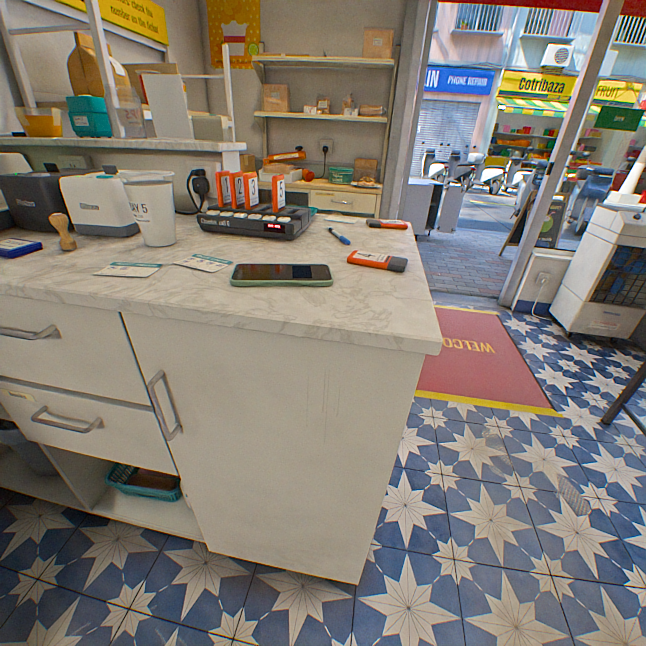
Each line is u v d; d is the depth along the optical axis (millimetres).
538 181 4710
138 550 904
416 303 430
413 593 852
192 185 760
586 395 1612
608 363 1877
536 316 2361
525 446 1312
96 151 804
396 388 417
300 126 2021
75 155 795
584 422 1444
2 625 723
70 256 518
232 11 1753
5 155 628
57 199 596
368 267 541
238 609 801
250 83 1936
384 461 503
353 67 1784
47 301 444
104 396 542
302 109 1968
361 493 562
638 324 2091
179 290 426
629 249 1836
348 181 1921
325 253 594
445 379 1665
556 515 1057
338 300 425
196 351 444
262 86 1905
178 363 463
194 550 916
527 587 870
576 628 786
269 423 500
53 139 771
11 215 638
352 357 402
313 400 456
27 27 939
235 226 652
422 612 815
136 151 788
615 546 969
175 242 608
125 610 779
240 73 1916
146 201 523
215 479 625
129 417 562
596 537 994
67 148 812
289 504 627
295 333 383
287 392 456
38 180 565
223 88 1974
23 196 588
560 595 853
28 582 807
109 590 813
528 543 976
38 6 956
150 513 904
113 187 563
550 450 1298
